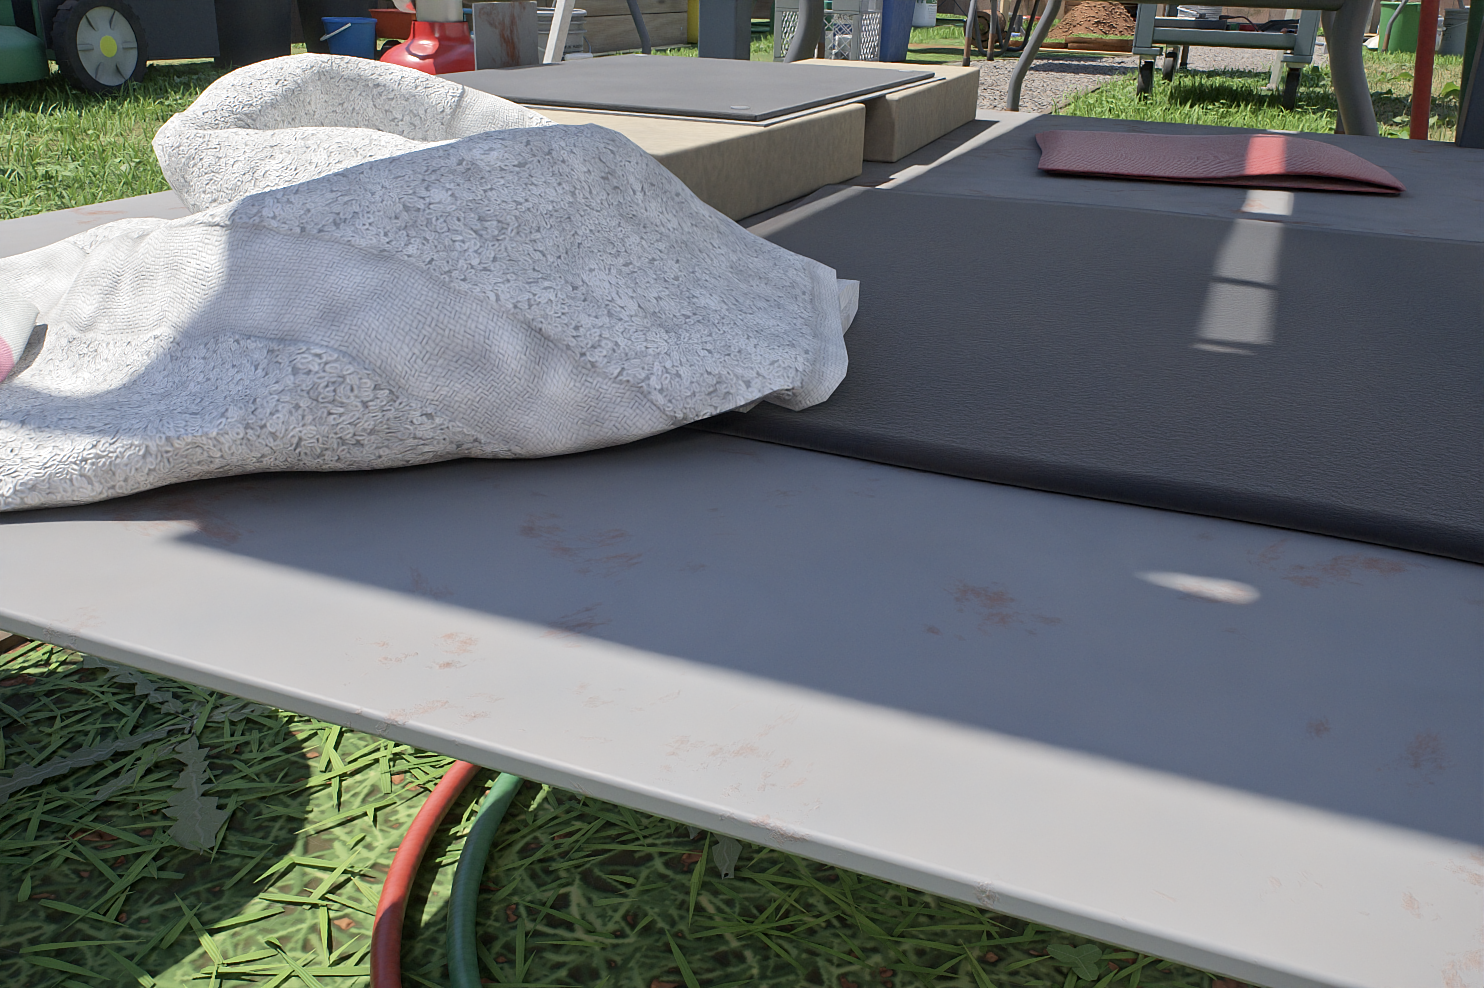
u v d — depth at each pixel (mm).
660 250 265
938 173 606
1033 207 506
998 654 181
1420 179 635
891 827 144
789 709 166
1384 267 419
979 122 816
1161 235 455
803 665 176
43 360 272
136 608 186
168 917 510
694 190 438
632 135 451
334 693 166
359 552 206
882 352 309
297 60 354
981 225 467
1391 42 6823
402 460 230
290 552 205
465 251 235
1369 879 138
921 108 669
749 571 203
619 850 556
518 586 196
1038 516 227
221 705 654
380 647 178
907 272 391
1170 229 468
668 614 189
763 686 171
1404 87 4377
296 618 185
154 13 3360
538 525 217
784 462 248
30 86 3154
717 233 293
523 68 657
